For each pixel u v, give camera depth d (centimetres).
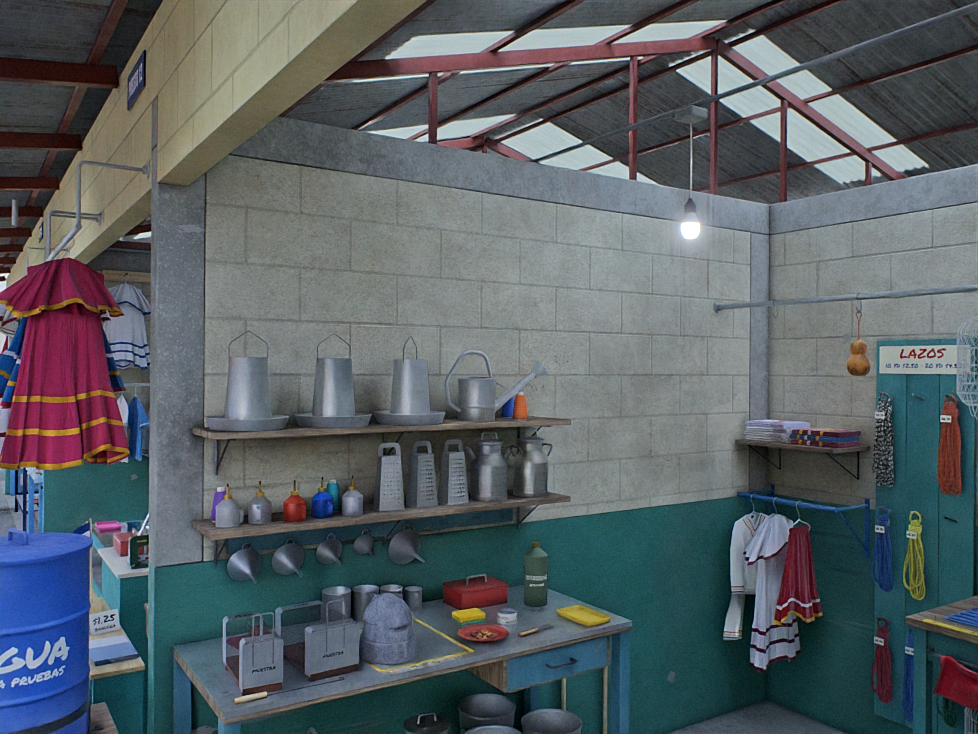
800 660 430.9
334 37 151.3
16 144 420.6
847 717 408.0
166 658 275.0
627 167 852.0
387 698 320.8
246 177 289.4
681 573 411.6
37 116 411.2
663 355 404.1
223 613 285.5
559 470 368.0
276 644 237.4
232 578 287.1
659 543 403.0
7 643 214.9
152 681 274.0
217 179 283.8
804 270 430.4
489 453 324.4
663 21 526.4
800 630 431.0
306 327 301.9
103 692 278.0
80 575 230.9
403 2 136.6
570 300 371.2
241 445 288.7
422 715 281.8
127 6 287.6
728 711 431.6
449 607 321.3
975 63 558.8
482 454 325.0
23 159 495.1
